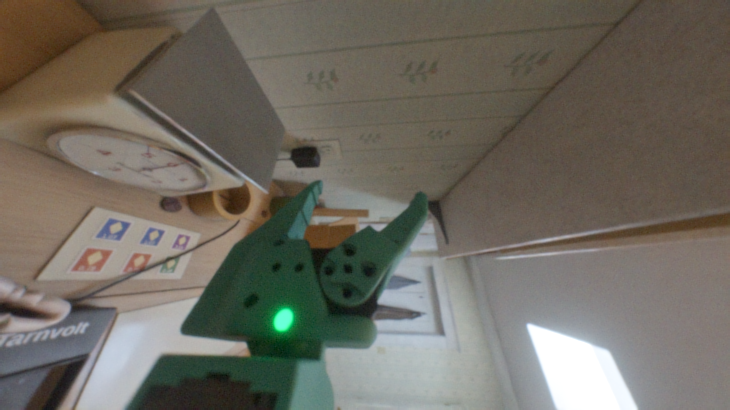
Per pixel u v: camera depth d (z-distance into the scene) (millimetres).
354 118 326
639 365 929
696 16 147
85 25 173
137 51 137
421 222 88
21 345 126
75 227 165
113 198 191
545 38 210
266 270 54
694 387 768
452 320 2113
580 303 1186
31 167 144
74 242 163
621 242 344
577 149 236
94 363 175
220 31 162
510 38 210
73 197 164
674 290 813
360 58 233
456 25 200
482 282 2211
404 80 260
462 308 2177
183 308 258
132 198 206
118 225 192
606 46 203
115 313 190
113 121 128
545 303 1426
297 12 191
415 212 92
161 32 152
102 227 181
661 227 180
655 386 877
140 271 206
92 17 177
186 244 264
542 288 1448
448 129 349
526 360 1617
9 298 92
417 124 338
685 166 155
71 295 162
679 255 796
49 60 148
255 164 210
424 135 366
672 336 822
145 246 215
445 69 245
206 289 57
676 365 813
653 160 173
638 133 182
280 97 287
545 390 1445
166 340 236
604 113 208
